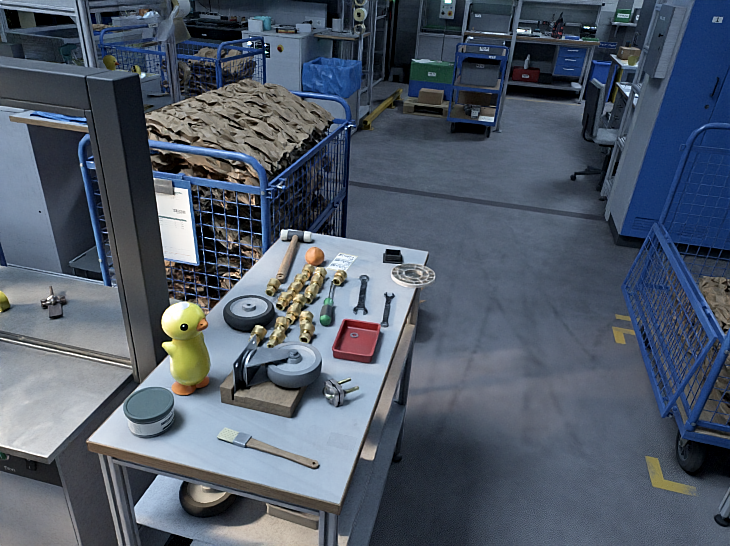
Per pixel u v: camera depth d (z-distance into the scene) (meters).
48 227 2.864
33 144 2.663
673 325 2.374
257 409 1.103
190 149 1.872
